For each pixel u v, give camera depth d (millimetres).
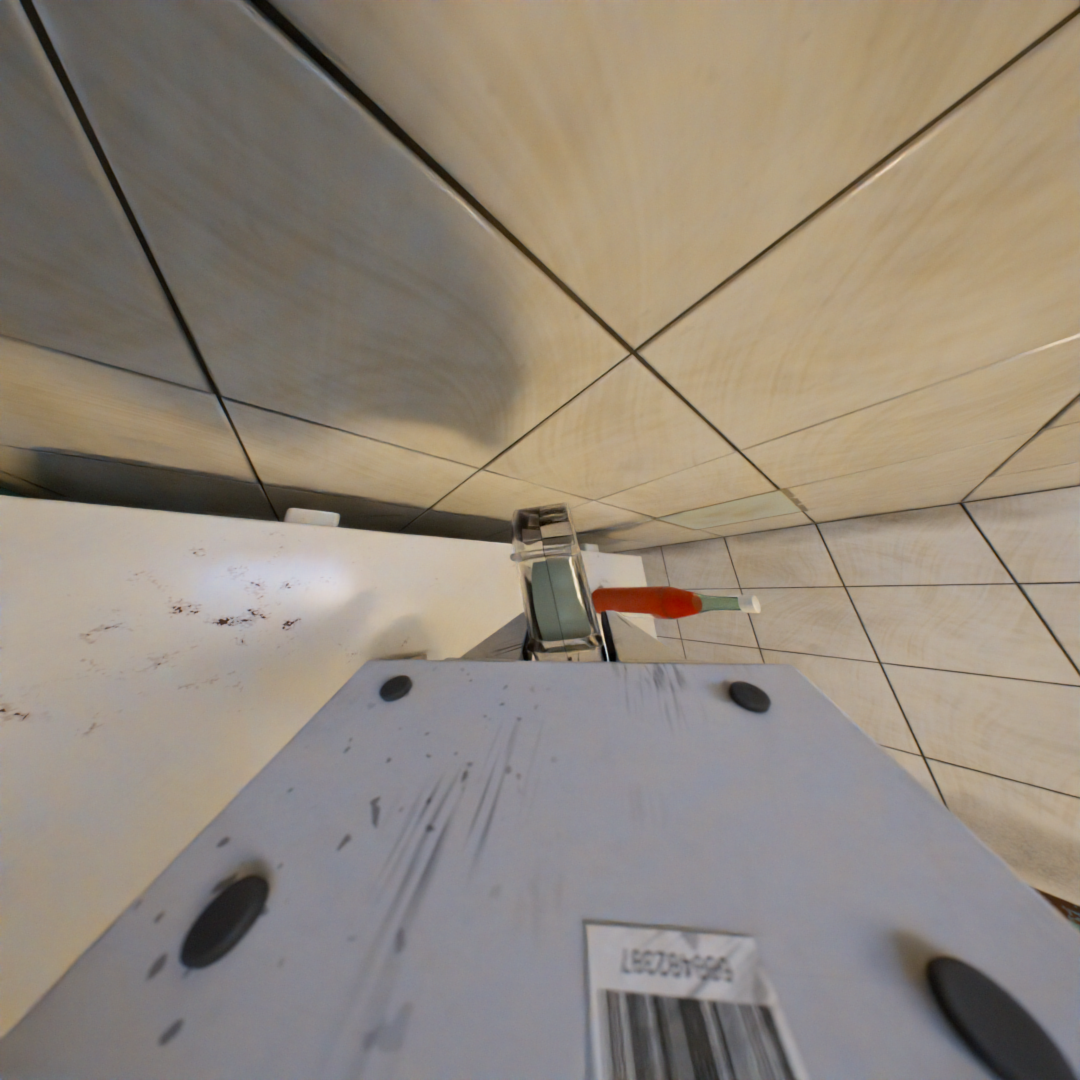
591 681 55
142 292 120
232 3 62
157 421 207
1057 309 141
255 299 124
